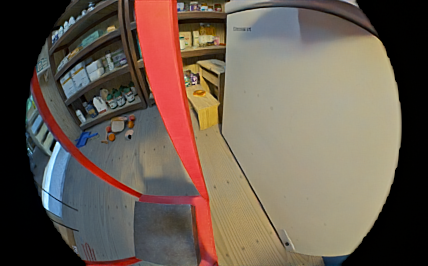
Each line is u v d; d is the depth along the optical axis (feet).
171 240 0.742
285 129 0.889
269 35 0.691
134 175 2.022
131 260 0.396
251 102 1.298
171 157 2.431
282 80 0.774
